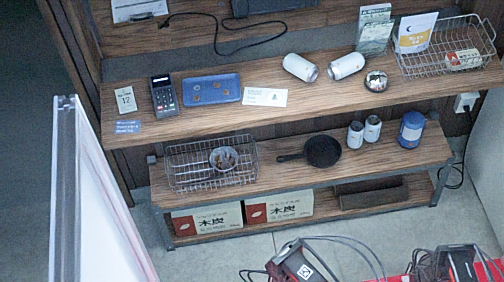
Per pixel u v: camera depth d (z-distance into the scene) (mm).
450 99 2699
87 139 1086
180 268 2783
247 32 2341
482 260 1452
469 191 2942
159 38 2342
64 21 1988
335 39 2299
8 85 3435
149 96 2183
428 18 2121
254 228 2802
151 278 1599
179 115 2130
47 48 3581
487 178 2718
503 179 2565
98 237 1159
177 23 2383
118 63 2277
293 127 2677
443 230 2835
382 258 2770
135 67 2263
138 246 1444
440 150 2602
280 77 2207
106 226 1247
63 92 3391
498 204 2652
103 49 2322
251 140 2704
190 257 2811
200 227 2742
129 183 2812
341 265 2759
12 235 2913
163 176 2588
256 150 2482
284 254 1495
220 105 2147
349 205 2810
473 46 2243
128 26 2385
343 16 2366
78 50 2099
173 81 2218
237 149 2649
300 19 2367
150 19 2397
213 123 2105
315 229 2864
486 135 2658
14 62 3530
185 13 2393
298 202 2703
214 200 2534
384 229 2849
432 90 2145
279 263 1485
